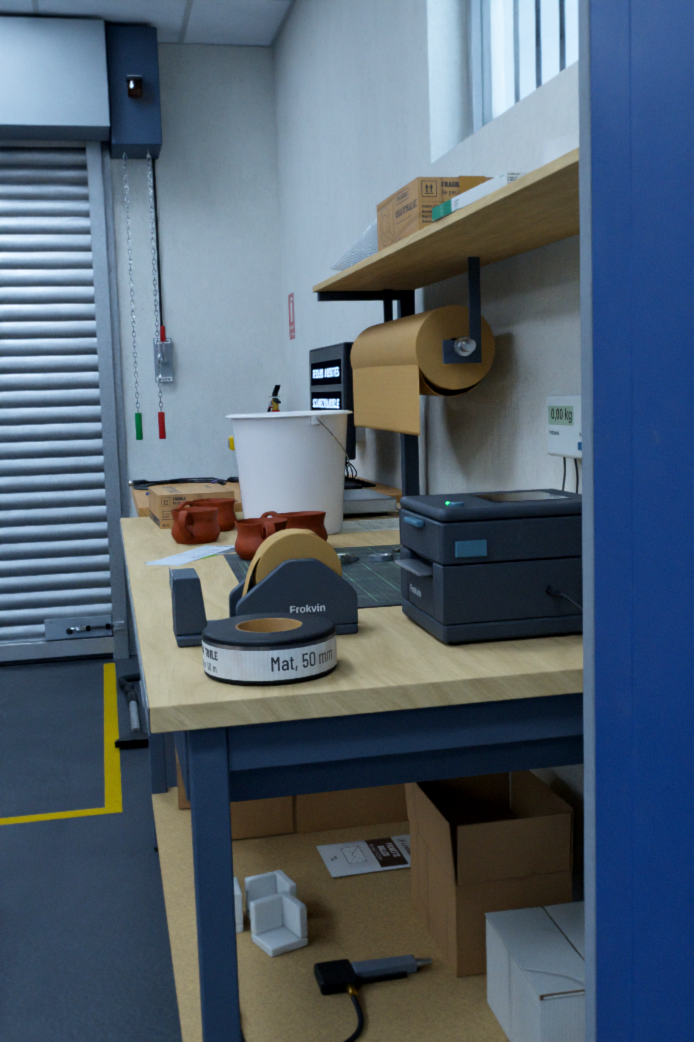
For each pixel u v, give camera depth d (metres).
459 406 2.673
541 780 2.283
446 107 2.780
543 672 1.203
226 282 5.069
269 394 5.166
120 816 3.163
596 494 0.787
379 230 2.275
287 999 1.888
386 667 1.243
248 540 2.042
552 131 2.048
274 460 2.328
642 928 0.753
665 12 0.656
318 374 3.403
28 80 4.460
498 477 2.435
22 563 4.951
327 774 1.275
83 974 2.299
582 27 0.766
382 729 1.207
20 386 4.867
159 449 5.083
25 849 2.950
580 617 1.361
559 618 1.356
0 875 2.792
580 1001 1.600
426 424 2.955
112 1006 2.174
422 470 3.017
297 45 4.429
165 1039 2.057
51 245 4.833
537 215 1.676
